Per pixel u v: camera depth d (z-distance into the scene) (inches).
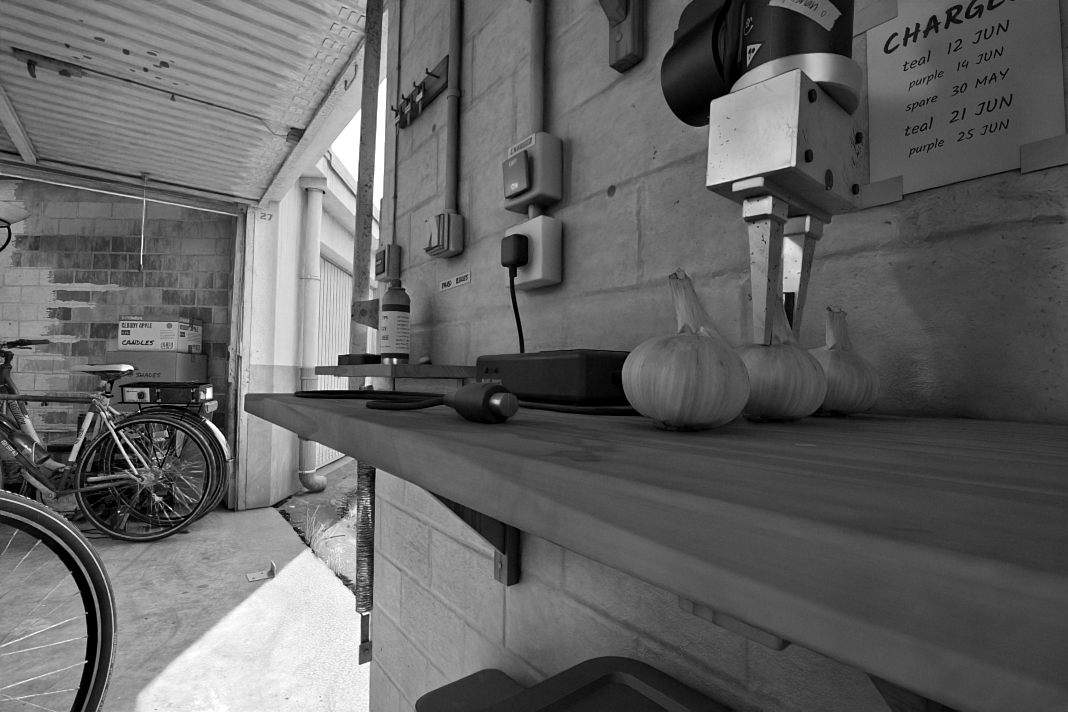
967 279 12.81
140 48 67.74
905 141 13.94
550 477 5.28
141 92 77.74
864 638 2.93
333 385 195.53
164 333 127.26
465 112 34.33
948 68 13.18
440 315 36.29
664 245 20.60
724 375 8.06
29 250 136.53
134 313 137.57
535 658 26.43
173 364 124.66
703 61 11.89
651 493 4.25
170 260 138.55
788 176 9.48
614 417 11.72
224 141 95.63
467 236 33.54
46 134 92.58
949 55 13.16
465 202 33.91
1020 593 2.40
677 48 12.74
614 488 4.57
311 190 147.57
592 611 23.21
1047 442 7.68
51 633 64.87
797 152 9.14
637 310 21.65
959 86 12.98
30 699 51.51
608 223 23.18
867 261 14.68
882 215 14.40
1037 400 11.69
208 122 88.29
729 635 17.76
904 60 13.99
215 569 88.13
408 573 39.33
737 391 8.34
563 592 24.85
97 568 43.79
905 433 8.86
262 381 130.11
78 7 59.64
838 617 3.05
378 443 9.21
